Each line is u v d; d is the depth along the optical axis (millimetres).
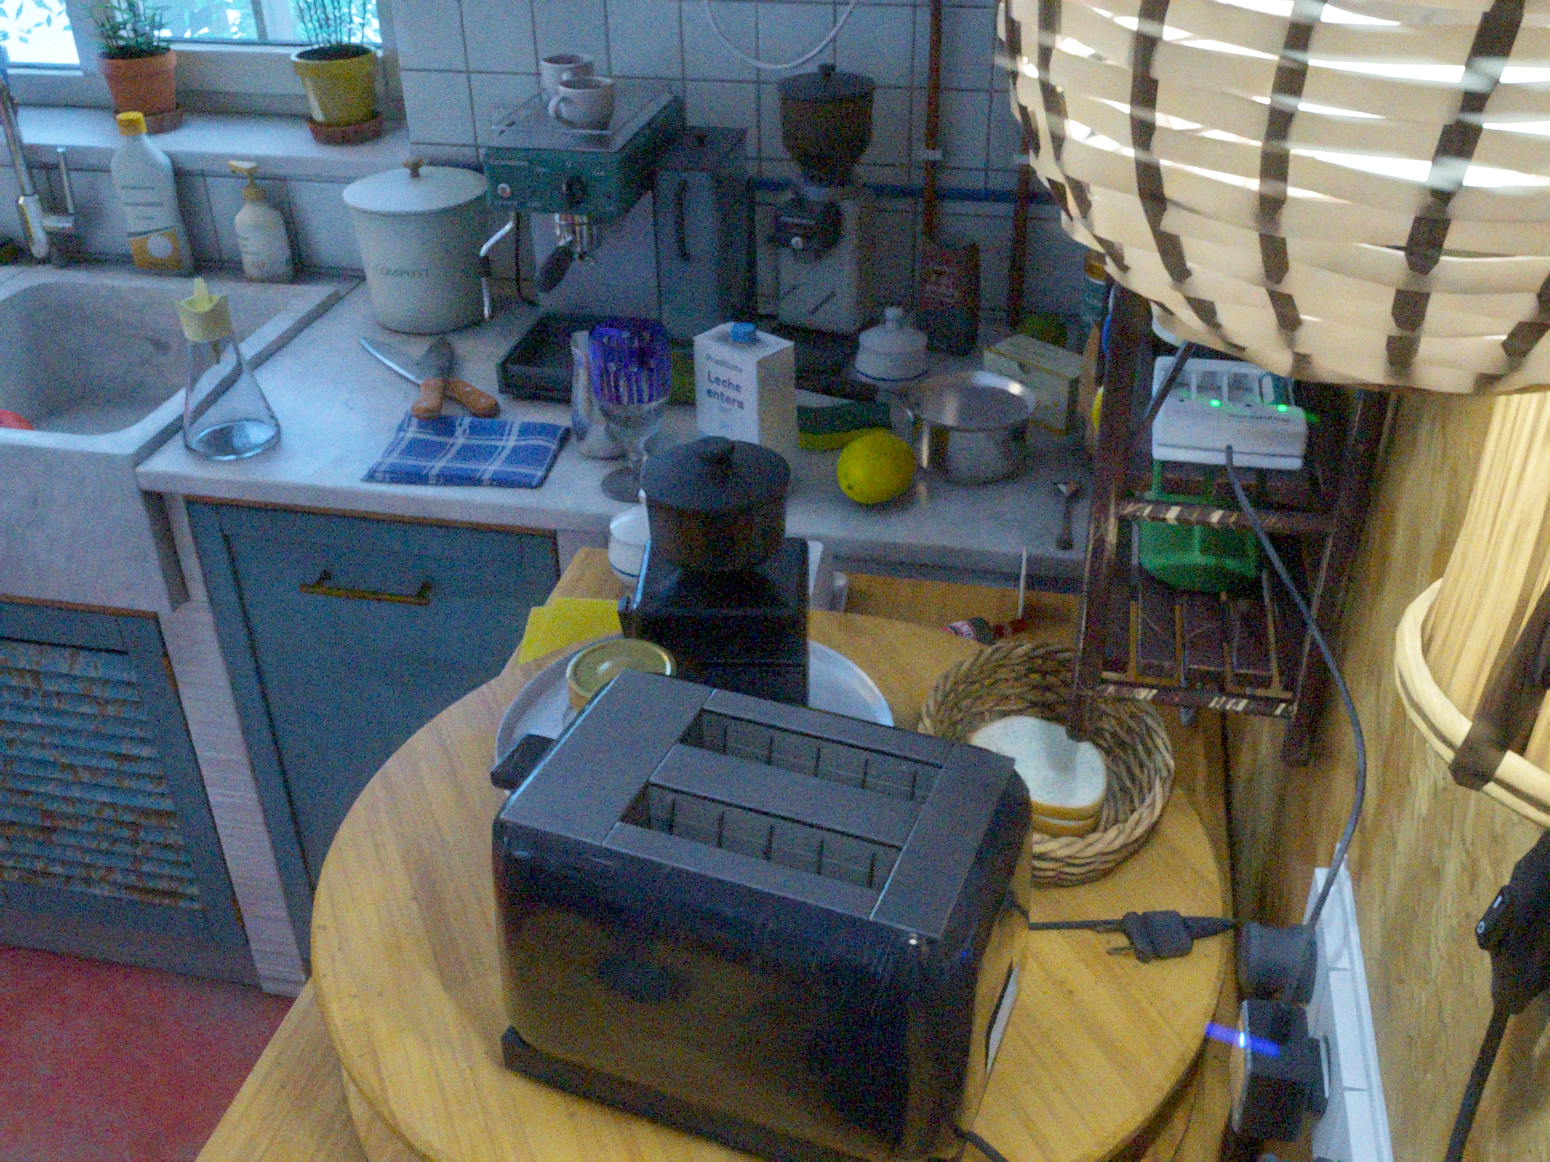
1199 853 1006
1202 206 217
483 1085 854
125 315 2192
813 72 1857
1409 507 697
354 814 1054
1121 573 943
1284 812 963
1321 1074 691
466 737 1126
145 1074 2101
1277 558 747
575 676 980
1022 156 1887
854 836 748
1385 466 759
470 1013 899
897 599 1494
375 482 1668
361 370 1928
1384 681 713
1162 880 985
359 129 2154
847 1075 733
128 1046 2144
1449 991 552
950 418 1731
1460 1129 471
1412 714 391
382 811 1056
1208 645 874
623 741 812
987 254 1997
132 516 1751
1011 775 786
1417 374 228
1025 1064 860
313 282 2199
